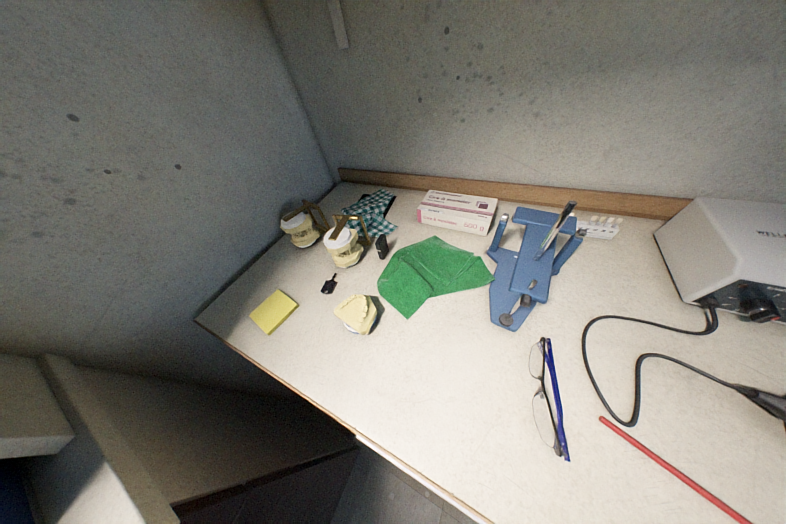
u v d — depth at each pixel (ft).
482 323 1.153
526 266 0.903
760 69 0.912
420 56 1.366
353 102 1.781
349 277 1.509
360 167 2.286
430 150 1.810
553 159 1.480
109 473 0.687
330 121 2.015
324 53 1.593
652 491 0.702
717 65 0.947
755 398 0.751
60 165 0.975
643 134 1.204
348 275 1.523
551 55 1.130
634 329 1.027
